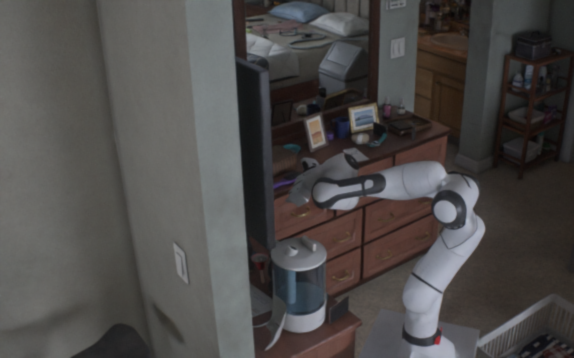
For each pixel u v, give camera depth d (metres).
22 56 1.766
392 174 1.912
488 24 4.351
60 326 2.180
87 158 2.012
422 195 1.891
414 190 1.879
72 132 1.948
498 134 4.802
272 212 1.763
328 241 3.269
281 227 3.044
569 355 2.987
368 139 3.370
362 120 3.518
